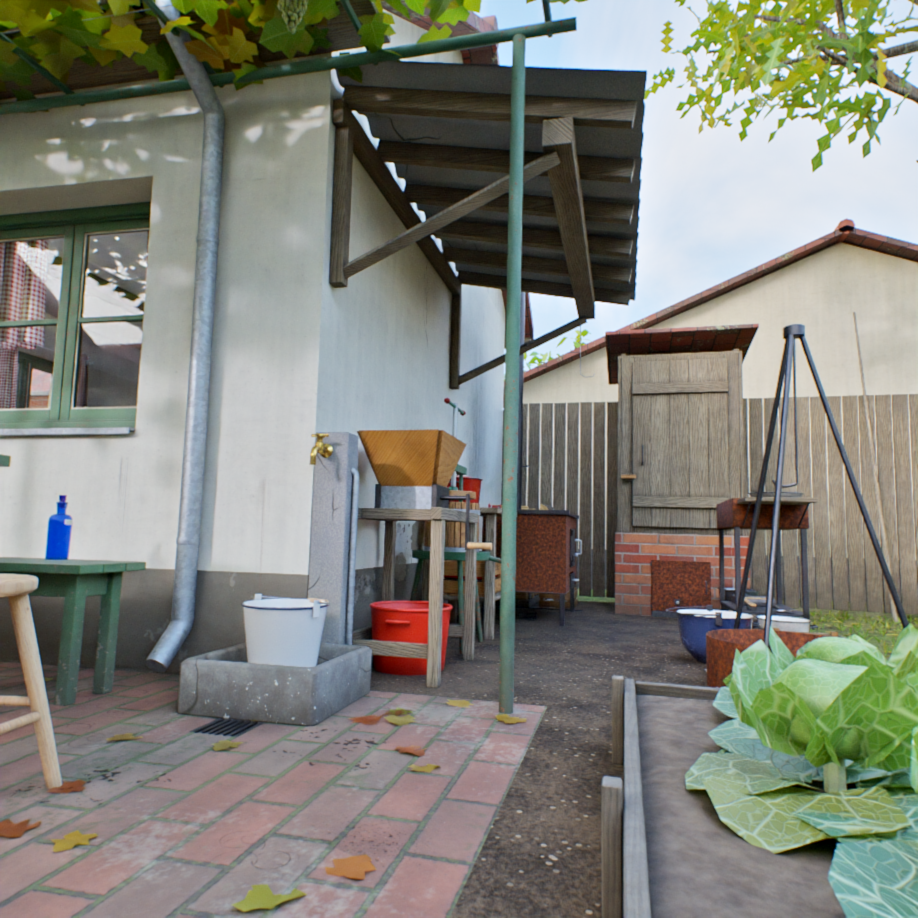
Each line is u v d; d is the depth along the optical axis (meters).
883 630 4.646
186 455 2.598
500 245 4.033
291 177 2.725
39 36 2.536
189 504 2.575
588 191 3.180
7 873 1.120
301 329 2.641
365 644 2.575
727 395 5.128
